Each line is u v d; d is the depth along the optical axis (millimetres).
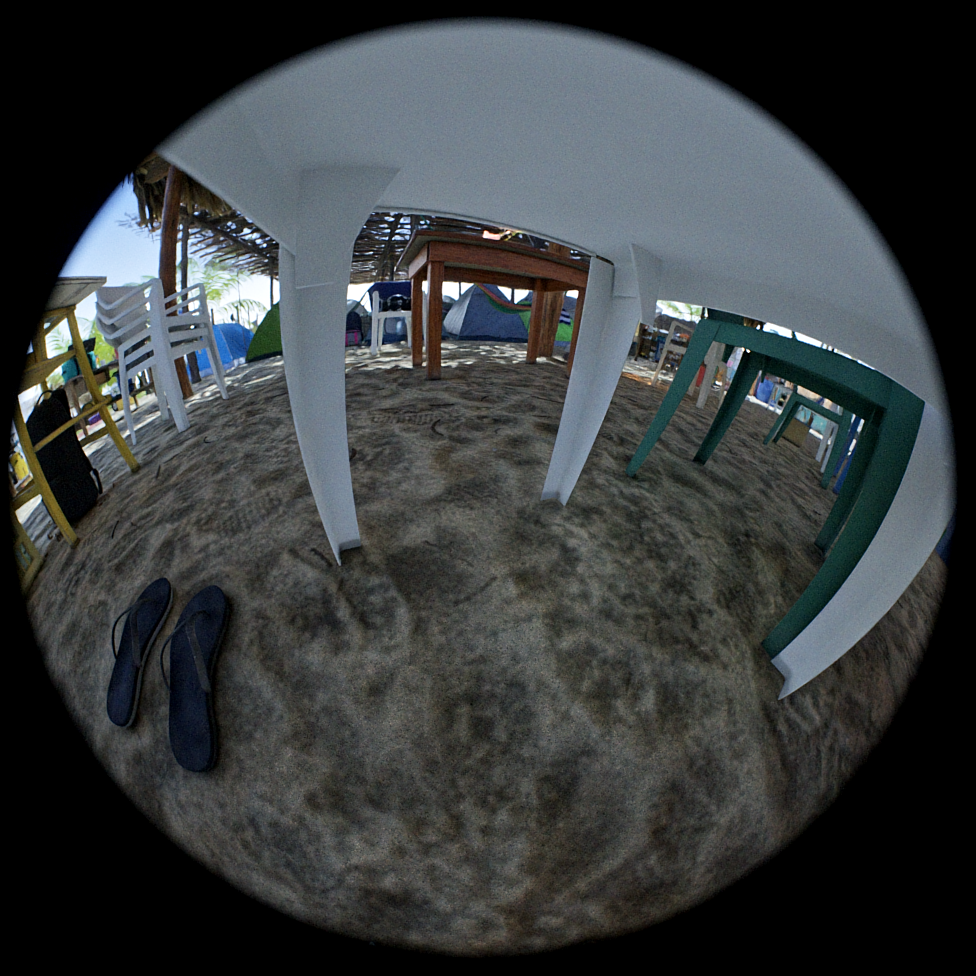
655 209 91
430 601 324
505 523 460
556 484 498
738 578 349
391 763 159
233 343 3164
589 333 296
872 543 82
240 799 71
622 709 208
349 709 197
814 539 415
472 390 1188
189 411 1086
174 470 524
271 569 322
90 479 276
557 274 1187
